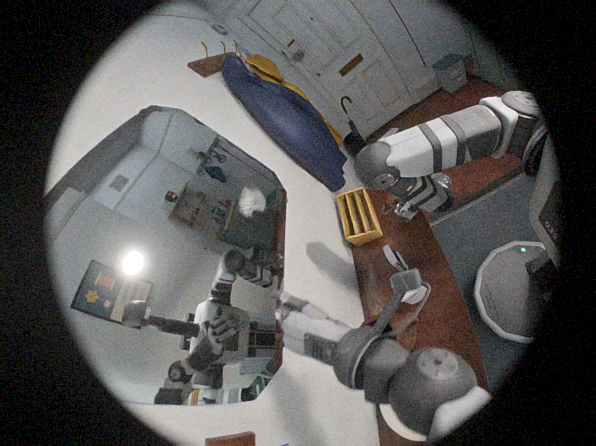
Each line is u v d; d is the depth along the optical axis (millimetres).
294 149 690
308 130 691
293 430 239
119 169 235
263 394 250
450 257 1070
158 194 277
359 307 608
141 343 167
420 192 334
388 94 1834
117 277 181
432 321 429
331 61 1574
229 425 186
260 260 382
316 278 515
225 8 1106
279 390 273
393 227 663
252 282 341
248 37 1354
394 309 155
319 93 1843
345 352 140
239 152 502
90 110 222
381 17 1196
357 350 138
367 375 119
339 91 1836
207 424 169
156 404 144
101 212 193
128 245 209
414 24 1199
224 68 590
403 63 1536
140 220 236
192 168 356
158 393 148
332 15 1219
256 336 290
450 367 87
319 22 1275
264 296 345
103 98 250
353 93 1849
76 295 132
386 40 1359
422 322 448
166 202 283
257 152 600
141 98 330
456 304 403
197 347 215
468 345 332
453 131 226
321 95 1860
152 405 140
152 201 263
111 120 256
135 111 307
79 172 180
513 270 614
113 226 201
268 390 260
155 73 392
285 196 574
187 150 365
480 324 763
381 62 1556
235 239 360
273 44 1419
